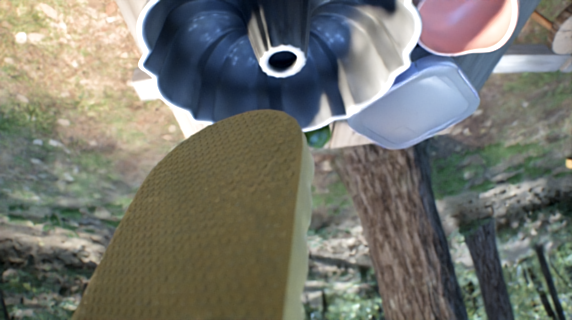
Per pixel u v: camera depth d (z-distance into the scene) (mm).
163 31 294
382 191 1999
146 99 1465
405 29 286
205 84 370
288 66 312
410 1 238
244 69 405
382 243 1884
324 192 3113
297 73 418
